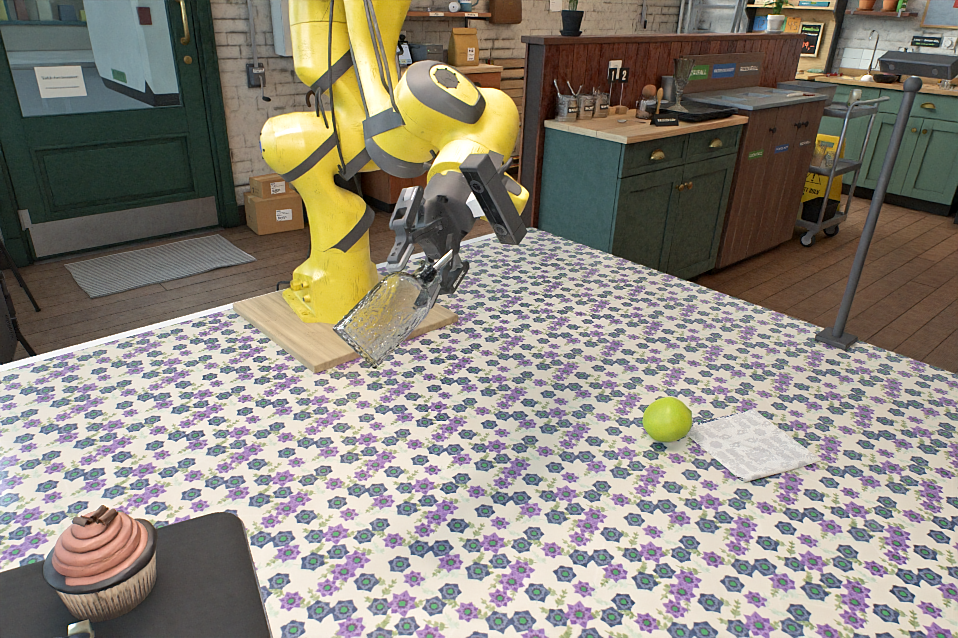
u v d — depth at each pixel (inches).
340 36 43.72
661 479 36.03
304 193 46.59
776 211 155.26
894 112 199.57
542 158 122.42
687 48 140.32
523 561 30.45
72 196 143.55
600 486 35.34
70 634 15.82
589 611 28.07
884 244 173.12
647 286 60.60
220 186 163.76
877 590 29.59
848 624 27.90
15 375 43.45
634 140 108.13
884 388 45.51
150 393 42.04
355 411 40.96
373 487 34.70
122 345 47.53
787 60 170.65
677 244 130.15
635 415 41.55
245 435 38.39
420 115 33.22
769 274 150.90
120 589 16.38
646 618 27.84
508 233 31.87
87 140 141.61
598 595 28.84
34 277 136.08
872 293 142.70
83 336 113.97
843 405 43.38
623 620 27.72
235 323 51.23
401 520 32.58
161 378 43.69
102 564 16.10
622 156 108.91
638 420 41.06
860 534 32.72
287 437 38.35
